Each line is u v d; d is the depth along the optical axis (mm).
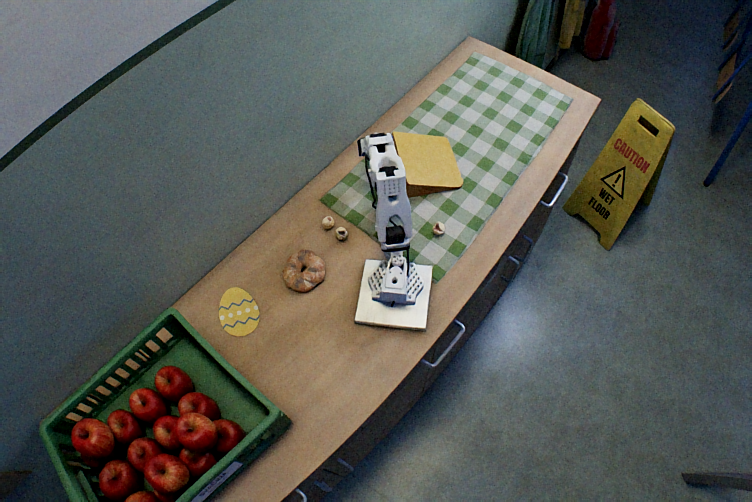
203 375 835
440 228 1039
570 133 1236
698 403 1336
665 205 2001
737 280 1654
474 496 1244
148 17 644
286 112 995
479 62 1445
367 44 1116
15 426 690
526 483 1252
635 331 1602
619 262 1836
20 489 769
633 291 1730
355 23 1043
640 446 1271
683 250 1819
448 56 1475
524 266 1881
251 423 767
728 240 1804
